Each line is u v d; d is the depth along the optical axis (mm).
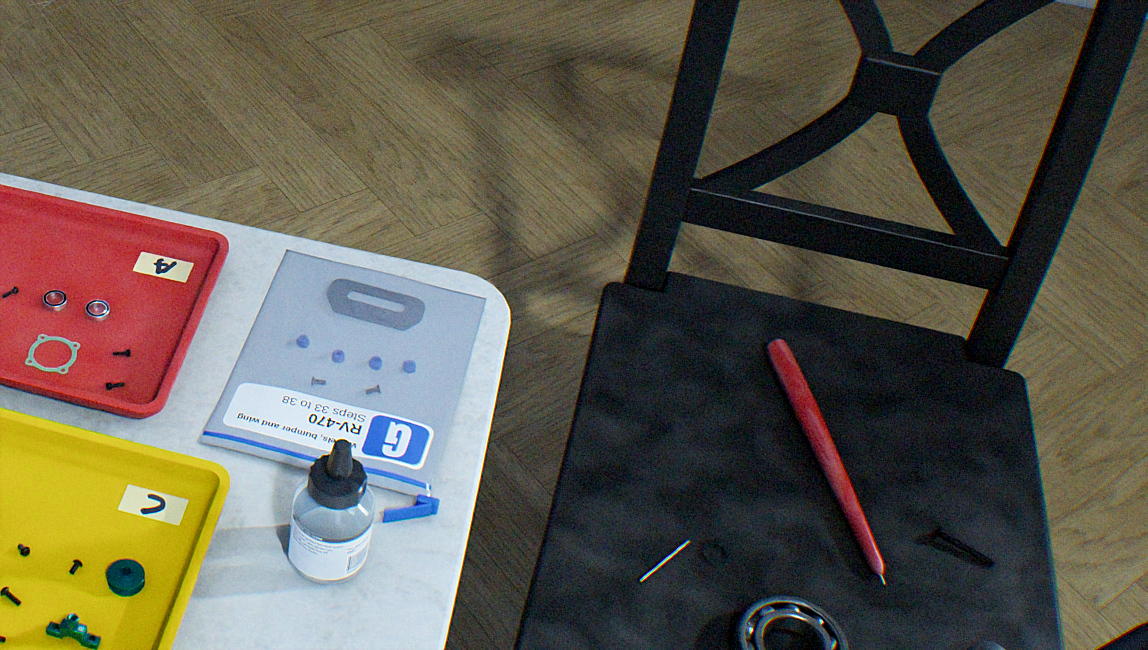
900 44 2423
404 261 934
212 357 870
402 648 710
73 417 833
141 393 843
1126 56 1076
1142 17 1059
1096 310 1900
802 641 1019
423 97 2303
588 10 2499
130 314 893
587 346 1877
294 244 948
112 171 2163
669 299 1311
